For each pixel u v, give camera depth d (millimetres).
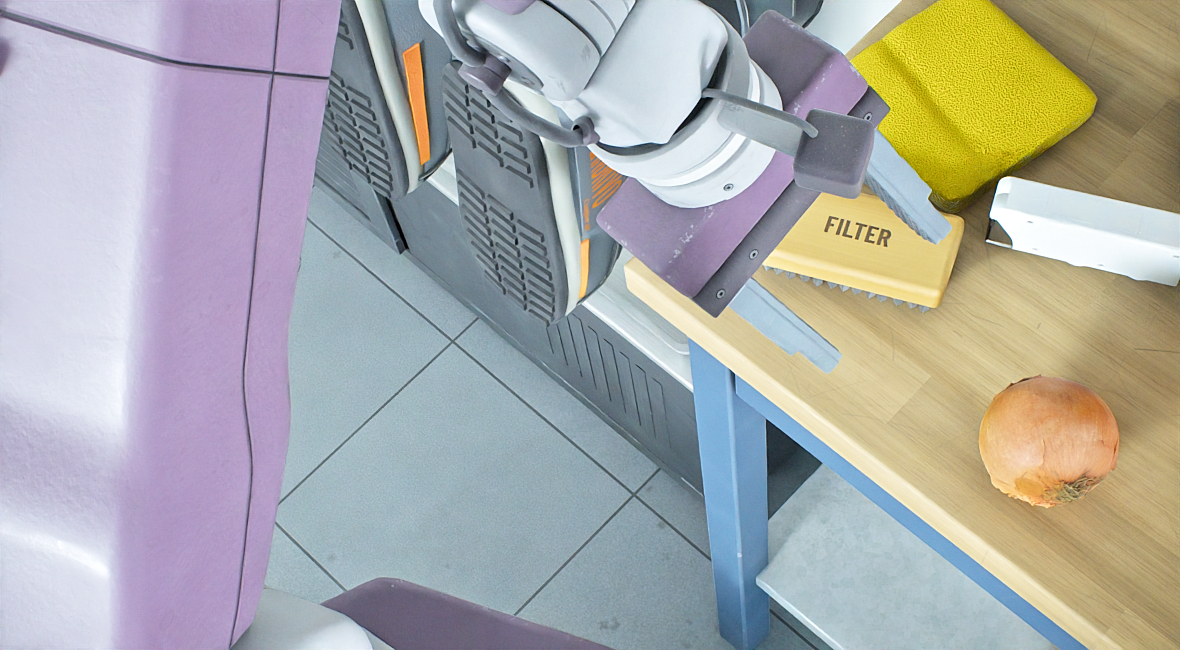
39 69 325
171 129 322
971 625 1534
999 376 998
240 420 381
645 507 1863
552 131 585
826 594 1564
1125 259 998
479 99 1115
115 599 357
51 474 355
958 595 1549
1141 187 1048
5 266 345
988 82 1075
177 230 333
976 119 1064
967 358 1006
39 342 349
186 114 323
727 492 1370
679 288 655
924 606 1548
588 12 544
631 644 1791
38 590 365
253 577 407
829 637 1544
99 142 326
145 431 349
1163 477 957
